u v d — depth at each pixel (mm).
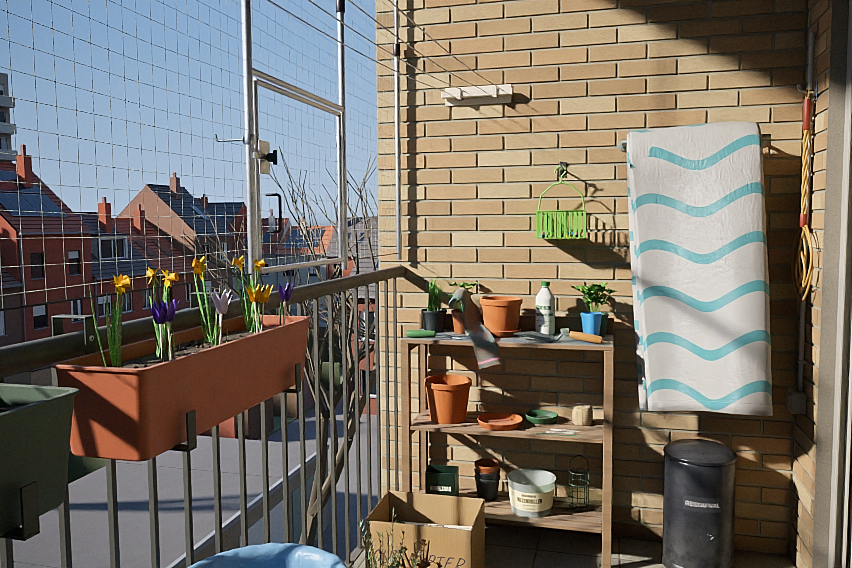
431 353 2872
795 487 2505
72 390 855
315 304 2037
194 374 1104
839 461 2235
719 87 2511
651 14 2551
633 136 2458
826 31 2222
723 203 2321
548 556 2574
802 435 2421
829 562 2258
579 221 2547
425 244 2838
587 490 2743
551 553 2598
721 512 2369
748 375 2230
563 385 2737
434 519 2552
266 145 1716
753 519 2597
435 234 2824
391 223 2869
